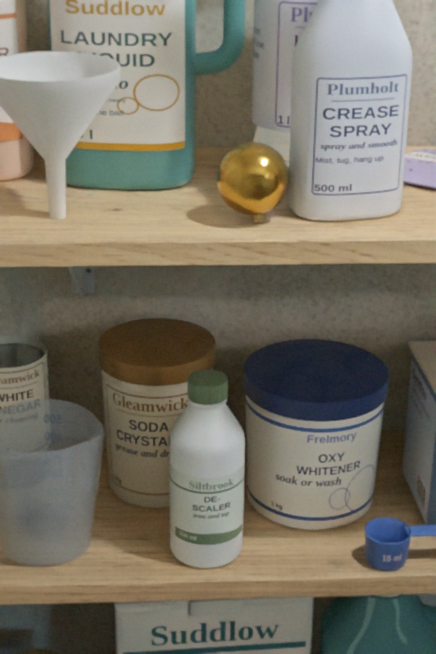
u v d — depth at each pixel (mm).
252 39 1054
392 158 893
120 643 1135
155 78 926
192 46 939
